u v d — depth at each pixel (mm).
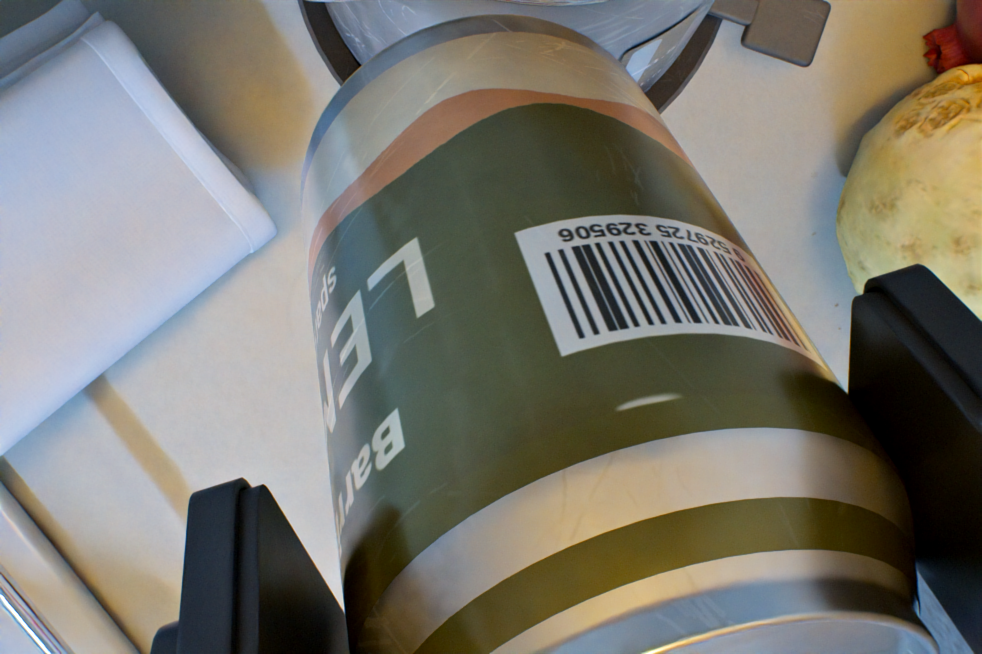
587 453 81
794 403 88
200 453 413
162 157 339
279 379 408
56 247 326
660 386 85
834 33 391
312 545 421
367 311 110
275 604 87
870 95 395
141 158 337
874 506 87
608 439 81
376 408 100
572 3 183
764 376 89
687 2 215
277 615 87
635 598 77
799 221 403
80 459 412
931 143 314
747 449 82
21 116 317
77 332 324
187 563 86
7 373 315
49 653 352
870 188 333
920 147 316
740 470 81
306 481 416
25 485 413
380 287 110
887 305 92
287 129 391
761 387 88
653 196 110
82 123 327
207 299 402
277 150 393
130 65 331
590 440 82
